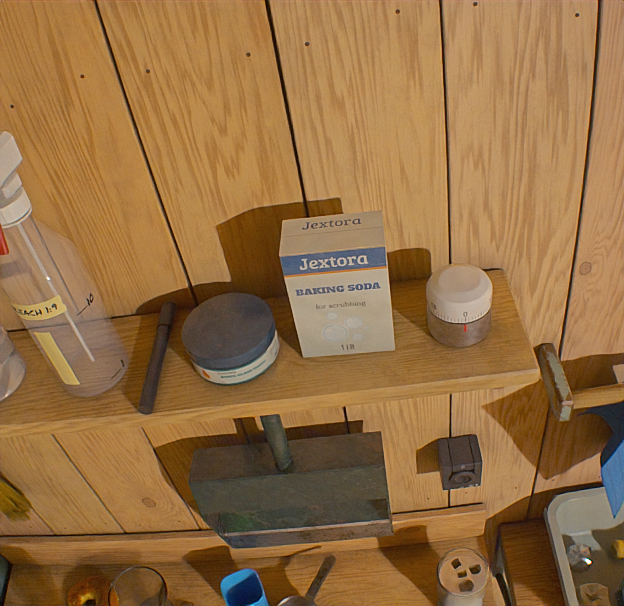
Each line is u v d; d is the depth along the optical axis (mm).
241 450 860
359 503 926
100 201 636
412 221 664
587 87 560
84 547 1111
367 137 597
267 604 1032
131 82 552
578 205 652
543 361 782
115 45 527
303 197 660
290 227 591
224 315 655
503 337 633
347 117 583
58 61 532
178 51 534
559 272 715
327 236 573
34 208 638
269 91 564
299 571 1106
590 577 1004
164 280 710
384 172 624
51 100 558
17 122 570
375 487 825
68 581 1142
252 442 921
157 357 665
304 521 950
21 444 924
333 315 612
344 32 527
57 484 1001
